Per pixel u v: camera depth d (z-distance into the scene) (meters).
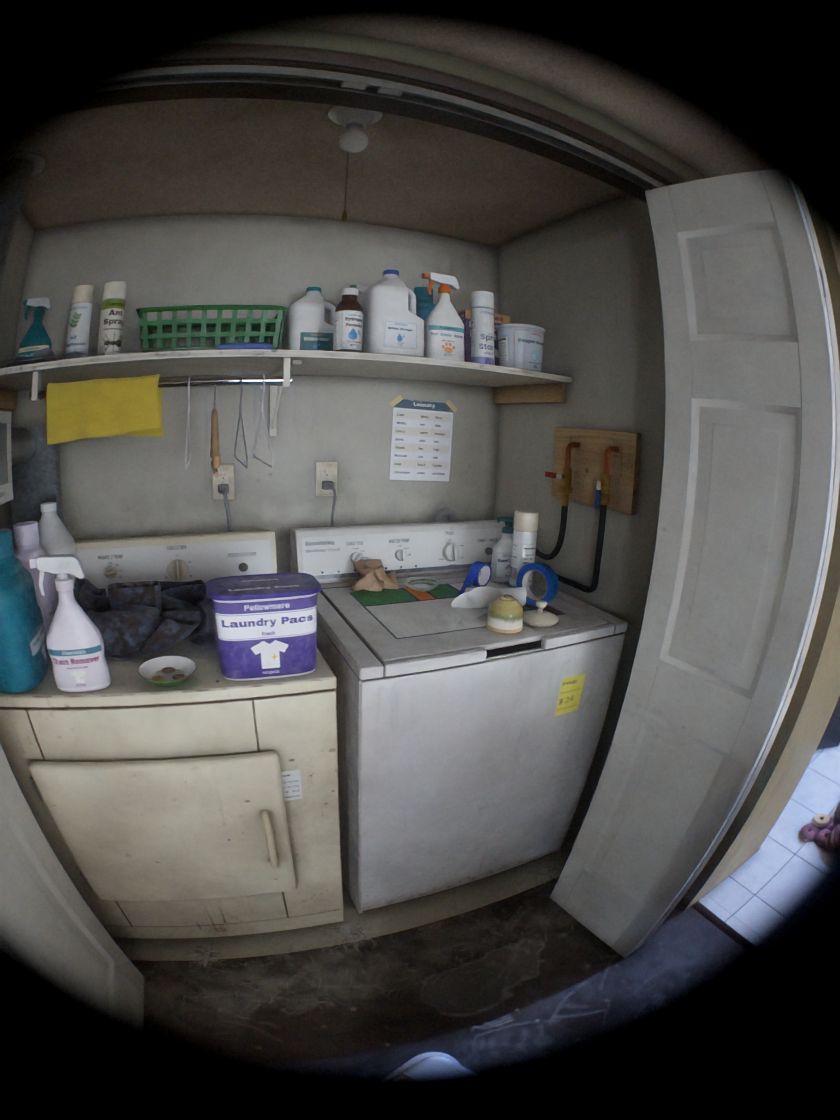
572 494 1.425
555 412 1.485
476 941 1.054
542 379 1.380
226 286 1.381
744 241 0.588
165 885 0.868
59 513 1.322
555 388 1.440
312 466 1.615
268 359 1.153
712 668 0.807
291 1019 0.753
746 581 0.737
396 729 1.012
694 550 0.845
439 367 1.285
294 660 0.902
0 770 0.566
